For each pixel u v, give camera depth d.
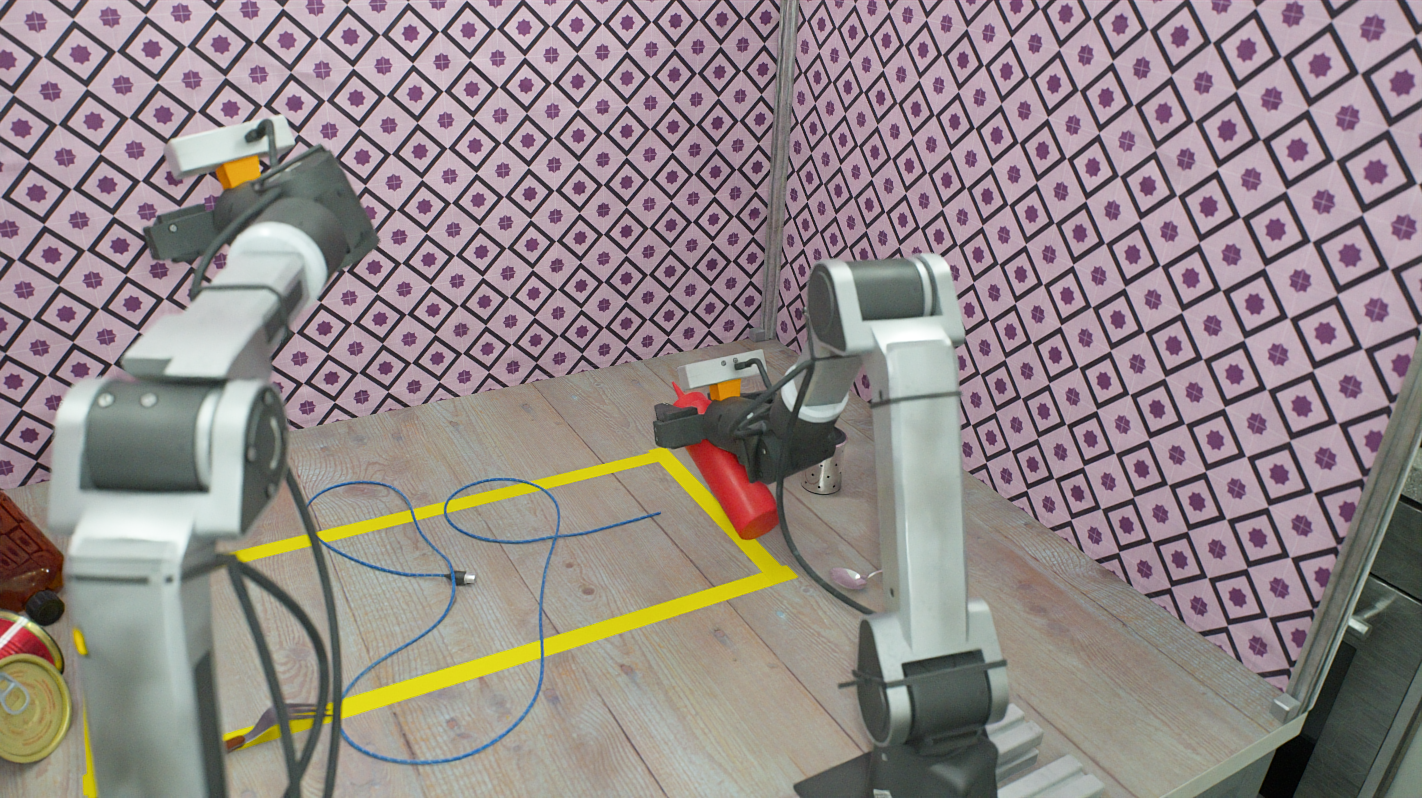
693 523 1.225
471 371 1.476
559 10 1.320
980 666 0.724
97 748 0.472
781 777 0.889
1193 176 0.977
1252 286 0.946
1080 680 1.008
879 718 0.723
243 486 0.484
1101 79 1.046
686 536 1.201
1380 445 0.849
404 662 0.997
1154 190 1.018
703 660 1.017
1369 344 0.860
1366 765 1.279
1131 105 1.021
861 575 1.140
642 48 1.398
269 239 0.620
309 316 1.327
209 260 0.653
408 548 1.159
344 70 1.223
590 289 1.516
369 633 1.031
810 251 1.565
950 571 0.724
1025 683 1.002
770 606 1.094
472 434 1.390
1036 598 1.121
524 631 1.044
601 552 1.168
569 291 1.500
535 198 1.414
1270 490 0.971
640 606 1.086
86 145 1.120
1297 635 0.973
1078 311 1.136
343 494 1.250
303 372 1.354
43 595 1.008
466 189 1.360
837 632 1.061
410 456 1.334
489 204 1.385
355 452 1.337
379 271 1.349
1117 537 1.150
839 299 0.727
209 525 0.477
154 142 1.154
